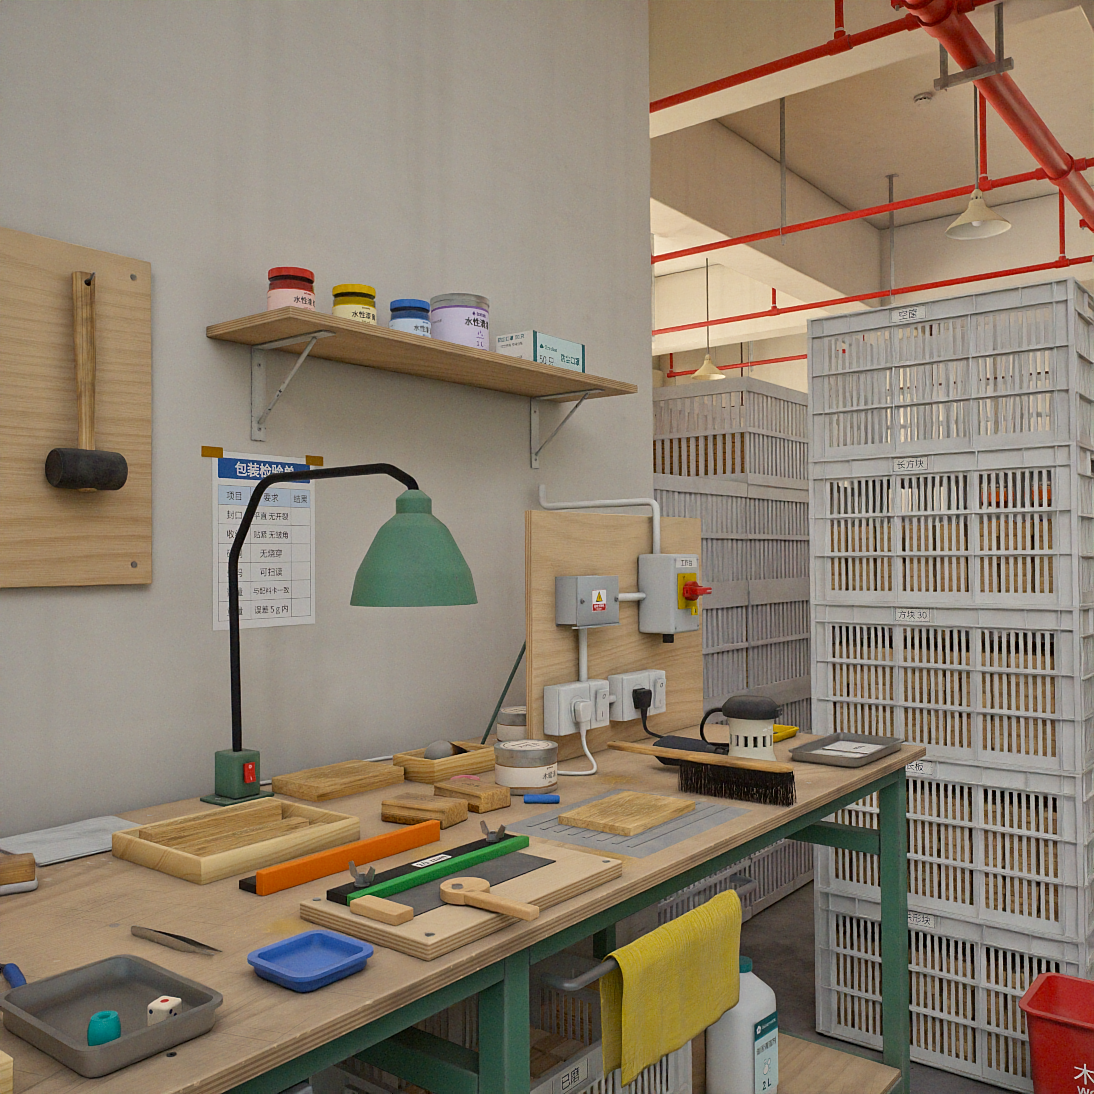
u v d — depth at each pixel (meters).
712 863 1.384
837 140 6.699
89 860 1.279
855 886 2.442
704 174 6.220
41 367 1.447
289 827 1.372
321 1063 0.860
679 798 1.561
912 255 8.374
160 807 1.550
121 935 1.021
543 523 1.843
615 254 2.612
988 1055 2.265
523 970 1.069
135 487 1.556
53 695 1.467
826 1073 1.931
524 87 2.333
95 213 1.529
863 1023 2.428
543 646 1.837
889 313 2.399
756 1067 1.792
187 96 1.653
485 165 2.223
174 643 1.619
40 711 1.453
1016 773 2.220
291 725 1.794
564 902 1.107
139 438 1.562
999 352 2.239
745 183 6.642
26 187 1.449
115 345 1.534
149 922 1.057
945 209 8.060
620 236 2.631
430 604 1.282
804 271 7.339
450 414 2.124
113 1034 0.767
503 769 1.617
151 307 1.598
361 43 1.948
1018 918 2.216
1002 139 6.707
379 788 1.665
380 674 1.959
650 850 1.293
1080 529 2.174
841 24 3.731
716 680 3.135
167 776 1.606
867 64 4.207
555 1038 1.767
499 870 1.159
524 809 1.518
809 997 2.705
